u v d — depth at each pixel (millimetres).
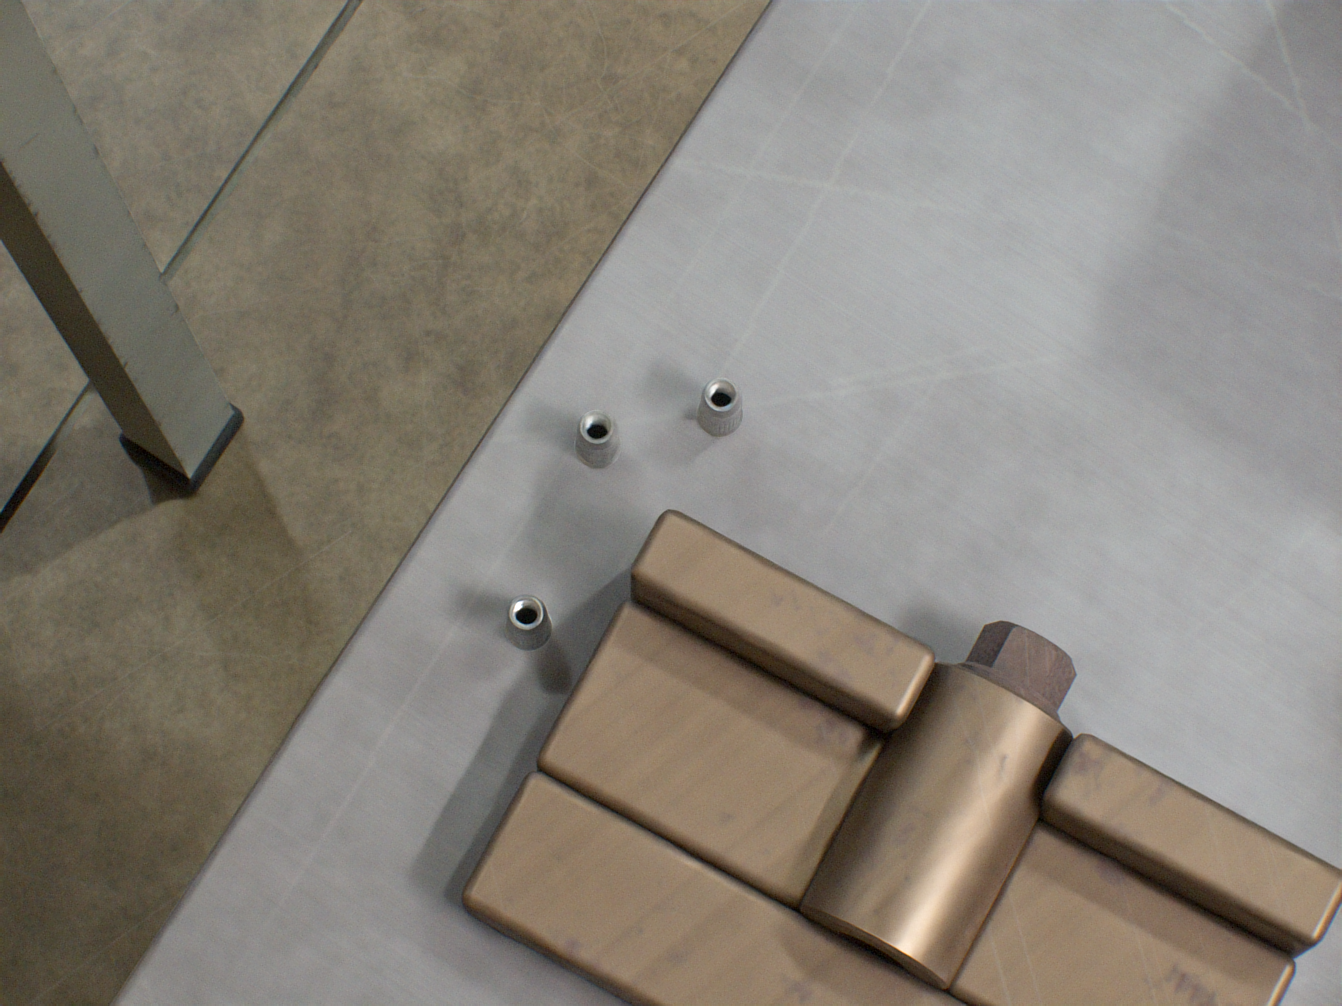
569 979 559
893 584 571
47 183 1156
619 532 573
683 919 549
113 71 1529
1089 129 586
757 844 551
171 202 1518
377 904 561
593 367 578
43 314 1508
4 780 1470
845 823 550
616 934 548
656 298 580
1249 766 566
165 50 1531
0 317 1508
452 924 561
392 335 1507
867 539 573
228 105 1526
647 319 580
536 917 549
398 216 1517
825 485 574
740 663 557
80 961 1456
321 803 564
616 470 575
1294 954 550
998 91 587
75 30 1533
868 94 587
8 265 1512
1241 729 567
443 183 1520
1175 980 547
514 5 1536
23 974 1454
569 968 555
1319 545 573
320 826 563
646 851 551
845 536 573
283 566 1488
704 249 582
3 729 1474
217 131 1524
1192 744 567
